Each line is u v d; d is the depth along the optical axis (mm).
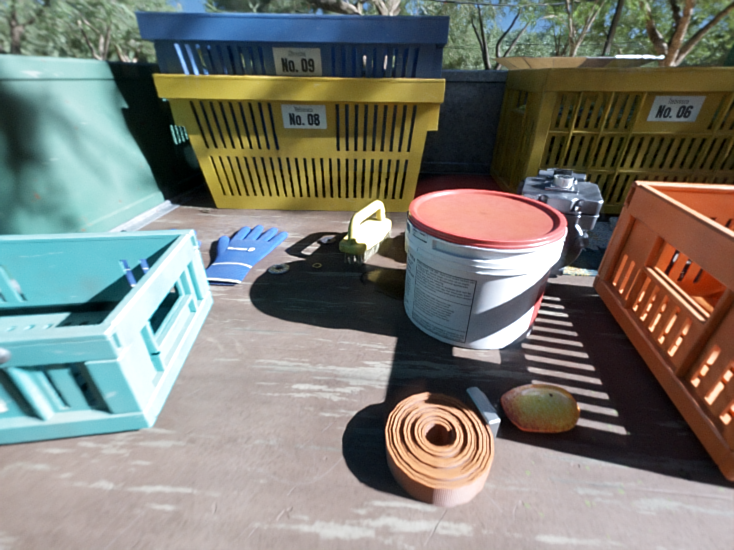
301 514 262
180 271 384
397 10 6553
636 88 685
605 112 714
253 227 745
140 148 778
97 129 669
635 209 440
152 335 321
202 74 689
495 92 1049
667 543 250
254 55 666
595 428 329
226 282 541
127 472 289
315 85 669
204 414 337
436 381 376
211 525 255
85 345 260
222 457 300
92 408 303
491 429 301
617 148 759
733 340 294
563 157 760
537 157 764
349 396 357
